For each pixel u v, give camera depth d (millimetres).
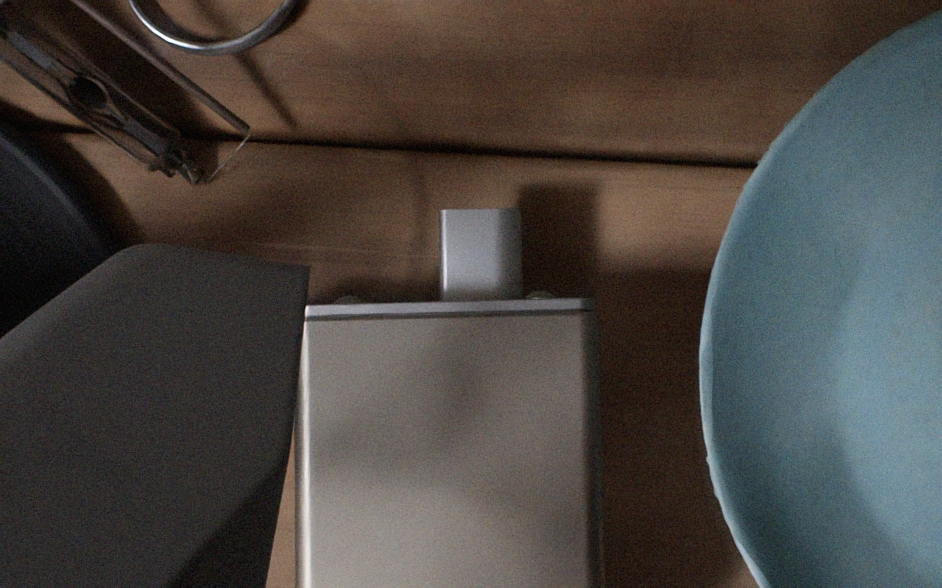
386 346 314
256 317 145
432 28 350
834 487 332
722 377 322
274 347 142
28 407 131
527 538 310
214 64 351
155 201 349
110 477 126
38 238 342
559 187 346
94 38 352
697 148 346
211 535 123
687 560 339
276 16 346
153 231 349
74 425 130
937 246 338
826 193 332
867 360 336
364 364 314
